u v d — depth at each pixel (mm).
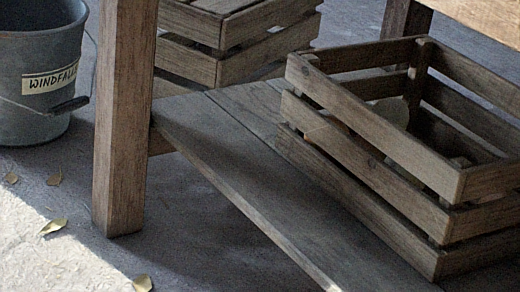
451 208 1115
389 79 1472
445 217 1105
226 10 1838
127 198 1505
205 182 1732
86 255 1484
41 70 1673
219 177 1325
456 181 1078
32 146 1767
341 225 1250
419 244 1156
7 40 1614
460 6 785
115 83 1386
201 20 1834
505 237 1189
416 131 1515
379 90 1472
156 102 1515
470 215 1121
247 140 1436
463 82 1414
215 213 1641
